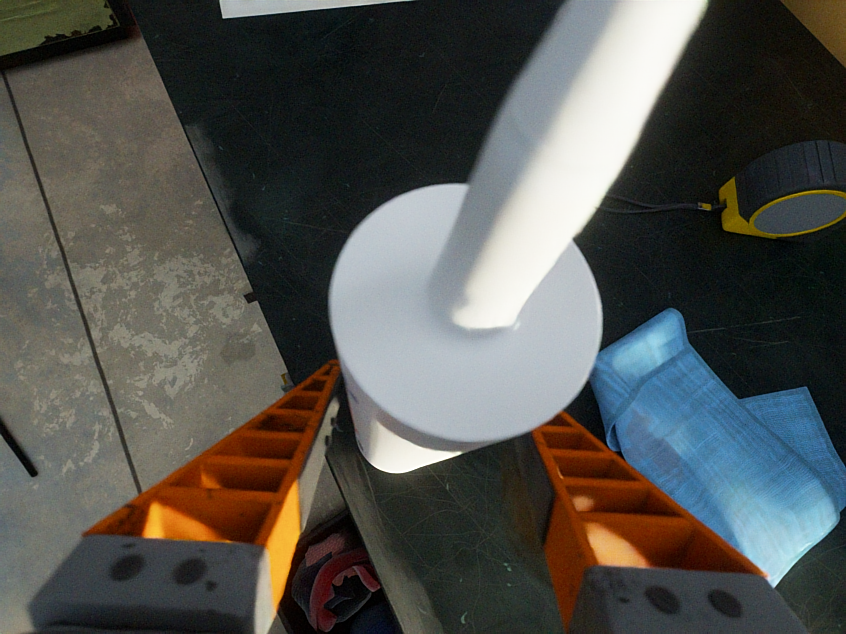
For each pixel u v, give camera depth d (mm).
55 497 1067
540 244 51
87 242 1262
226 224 321
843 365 334
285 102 357
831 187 299
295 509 97
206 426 1147
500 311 69
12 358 1151
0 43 1301
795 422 315
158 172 1348
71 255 1247
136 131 1382
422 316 82
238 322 1235
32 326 1180
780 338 336
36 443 1098
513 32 402
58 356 1163
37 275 1221
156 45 361
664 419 293
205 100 350
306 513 104
